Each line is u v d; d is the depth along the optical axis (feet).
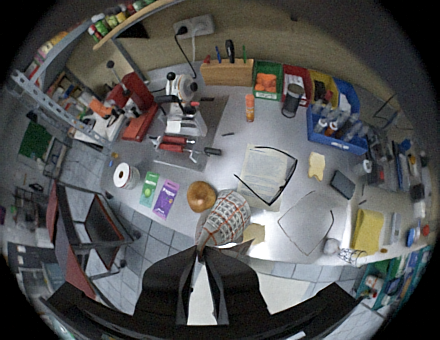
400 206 0.557
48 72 0.646
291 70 1.340
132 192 1.405
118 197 1.433
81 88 2.562
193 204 1.019
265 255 0.931
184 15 0.963
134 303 3.024
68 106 5.437
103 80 2.279
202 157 1.315
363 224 0.695
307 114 1.212
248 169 1.210
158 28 1.146
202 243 0.363
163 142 1.387
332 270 2.347
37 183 6.272
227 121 1.438
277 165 1.163
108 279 3.547
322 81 1.255
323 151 1.098
